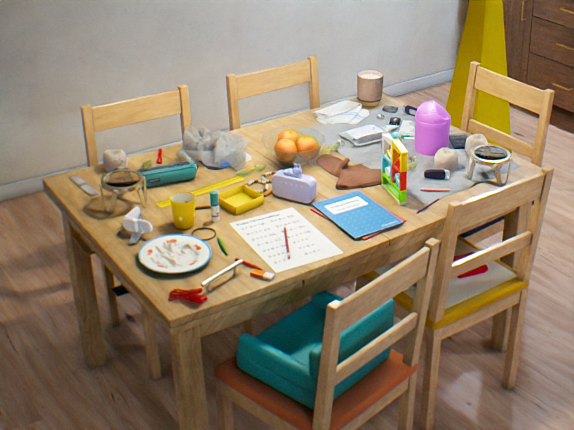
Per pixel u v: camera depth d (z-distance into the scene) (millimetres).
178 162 2828
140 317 3247
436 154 2974
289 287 2335
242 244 2471
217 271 2330
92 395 2781
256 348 2240
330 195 2777
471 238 3174
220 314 2203
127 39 4277
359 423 2248
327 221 2622
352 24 5185
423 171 2953
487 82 3506
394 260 2652
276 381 2226
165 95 3148
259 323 3276
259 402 2229
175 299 2179
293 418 2159
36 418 2627
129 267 2313
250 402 2264
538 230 2757
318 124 3288
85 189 2698
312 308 2499
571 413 2826
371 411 2283
